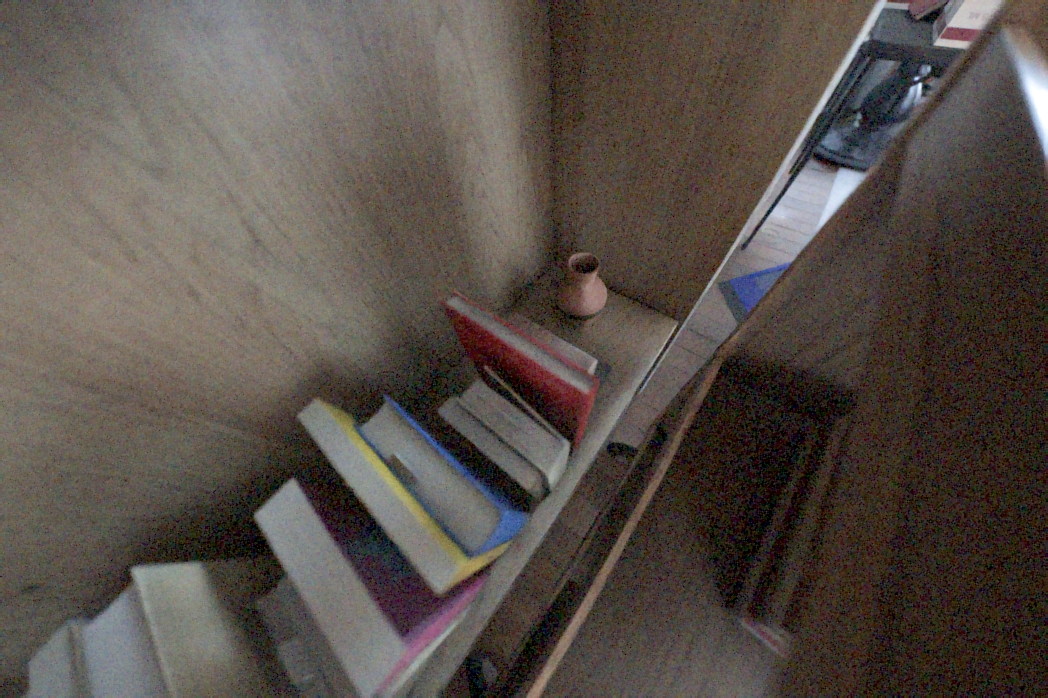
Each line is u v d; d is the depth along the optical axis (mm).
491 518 184
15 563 166
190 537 261
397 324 345
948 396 56
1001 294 56
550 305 532
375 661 140
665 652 248
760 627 225
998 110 87
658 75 276
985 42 119
